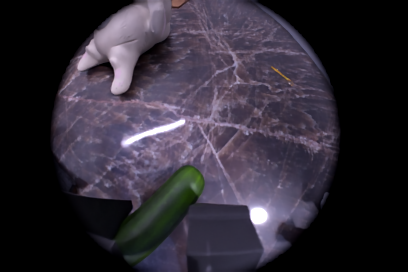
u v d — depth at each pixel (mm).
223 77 218
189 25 257
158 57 222
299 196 168
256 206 161
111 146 170
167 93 201
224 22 270
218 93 207
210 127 189
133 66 191
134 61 188
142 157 169
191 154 175
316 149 192
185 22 259
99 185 154
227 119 195
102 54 173
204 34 250
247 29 270
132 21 150
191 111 194
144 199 154
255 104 207
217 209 50
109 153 167
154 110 190
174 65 218
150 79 206
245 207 50
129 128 179
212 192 163
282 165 180
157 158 170
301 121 205
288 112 208
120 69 169
